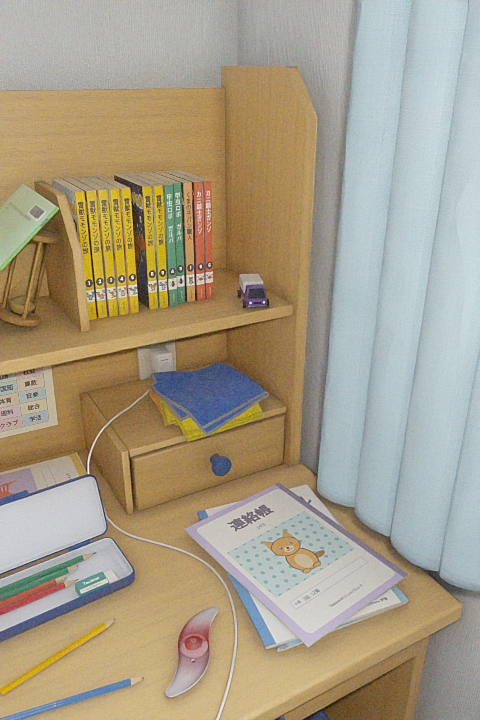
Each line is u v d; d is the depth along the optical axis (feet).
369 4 1.745
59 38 2.915
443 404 1.865
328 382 2.287
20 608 2.564
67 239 2.637
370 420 2.167
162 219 2.870
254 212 3.254
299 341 3.192
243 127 3.177
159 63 3.179
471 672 2.745
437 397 1.871
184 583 2.710
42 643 2.427
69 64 2.977
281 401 3.416
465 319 1.734
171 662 2.353
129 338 2.722
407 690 2.927
